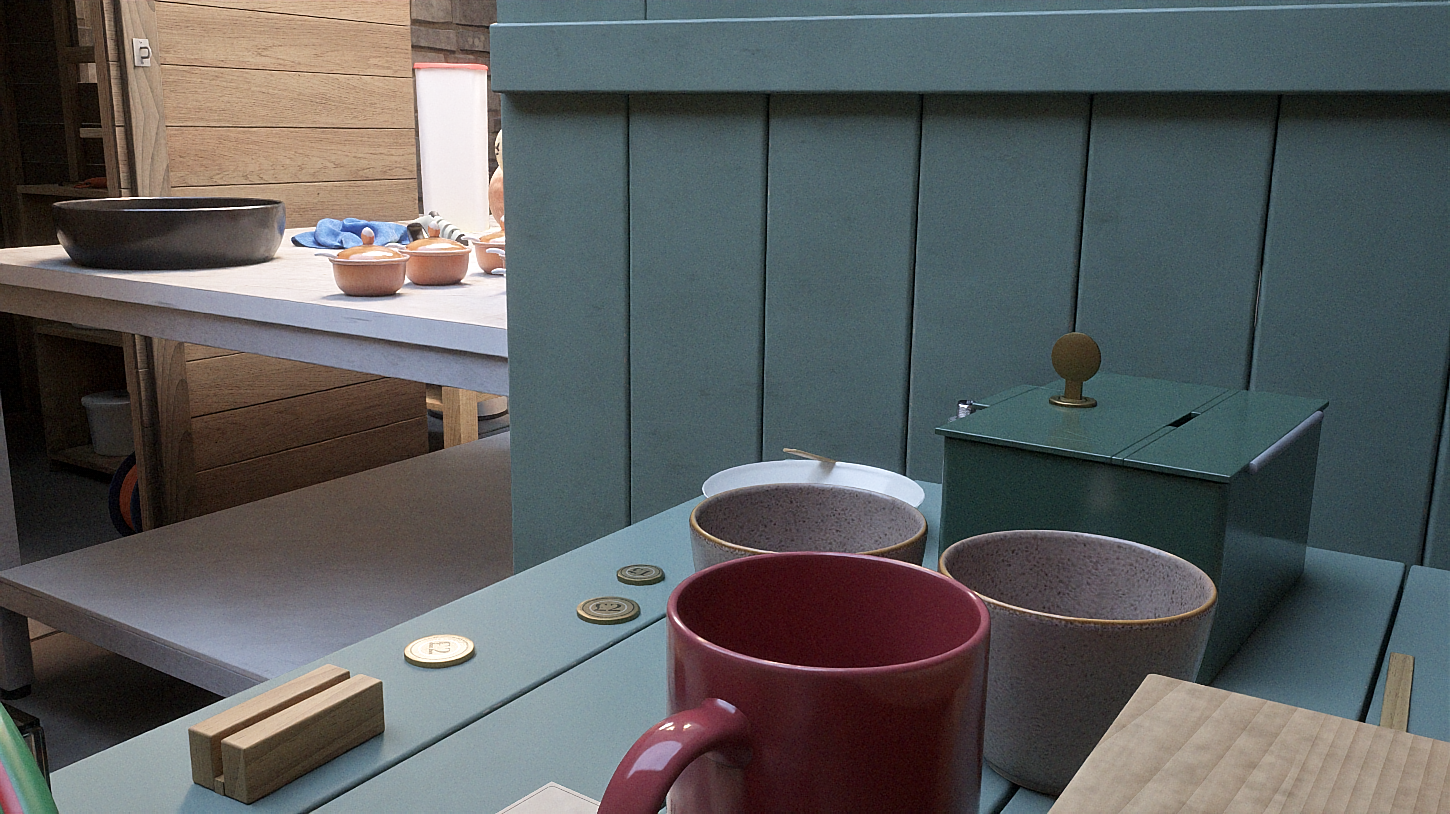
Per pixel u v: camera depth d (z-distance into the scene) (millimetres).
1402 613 574
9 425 4040
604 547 650
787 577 351
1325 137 776
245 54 2595
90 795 405
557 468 1042
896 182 884
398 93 2953
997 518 531
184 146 2504
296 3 2684
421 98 2476
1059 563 463
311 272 1812
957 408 713
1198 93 784
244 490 2732
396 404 3077
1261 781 261
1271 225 798
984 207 864
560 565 623
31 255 1989
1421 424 788
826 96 891
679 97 934
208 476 2650
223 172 2586
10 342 4037
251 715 418
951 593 330
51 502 3266
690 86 909
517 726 455
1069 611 463
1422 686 498
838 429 939
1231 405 591
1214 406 588
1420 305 775
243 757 397
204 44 2513
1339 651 531
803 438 951
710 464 986
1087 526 508
